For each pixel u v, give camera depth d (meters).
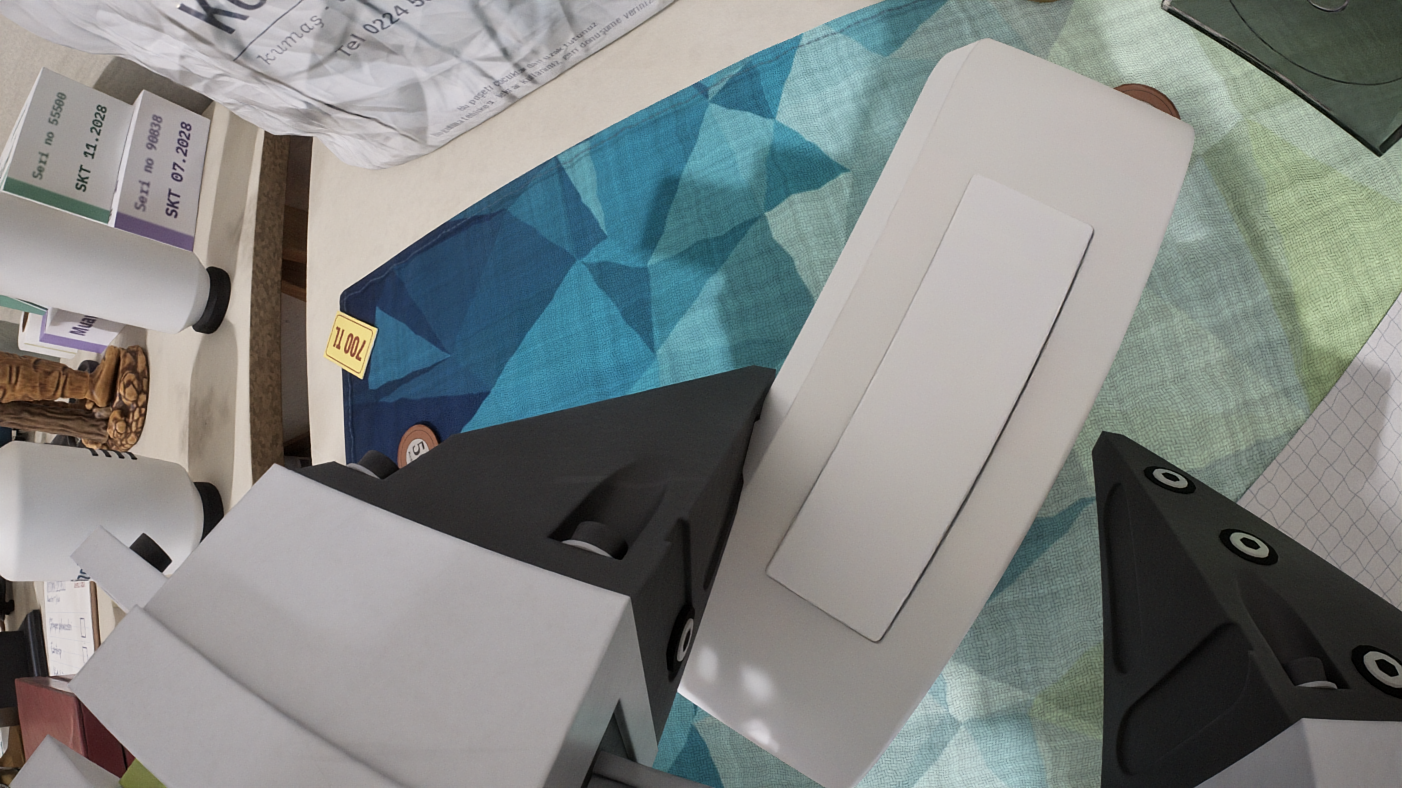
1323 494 0.107
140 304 0.279
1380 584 0.095
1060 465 0.079
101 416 0.361
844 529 0.087
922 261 0.091
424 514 0.058
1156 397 0.131
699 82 0.206
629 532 0.066
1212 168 0.132
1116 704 0.065
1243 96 0.129
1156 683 0.057
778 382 0.100
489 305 0.228
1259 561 0.056
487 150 0.247
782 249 0.180
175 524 0.260
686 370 0.188
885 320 0.091
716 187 0.195
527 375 0.213
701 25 0.212
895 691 0.082
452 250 0.243
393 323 0.251
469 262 0.237
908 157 0.095
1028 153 0.086
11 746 0.500
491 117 0.250
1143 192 0.079
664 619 0.065
